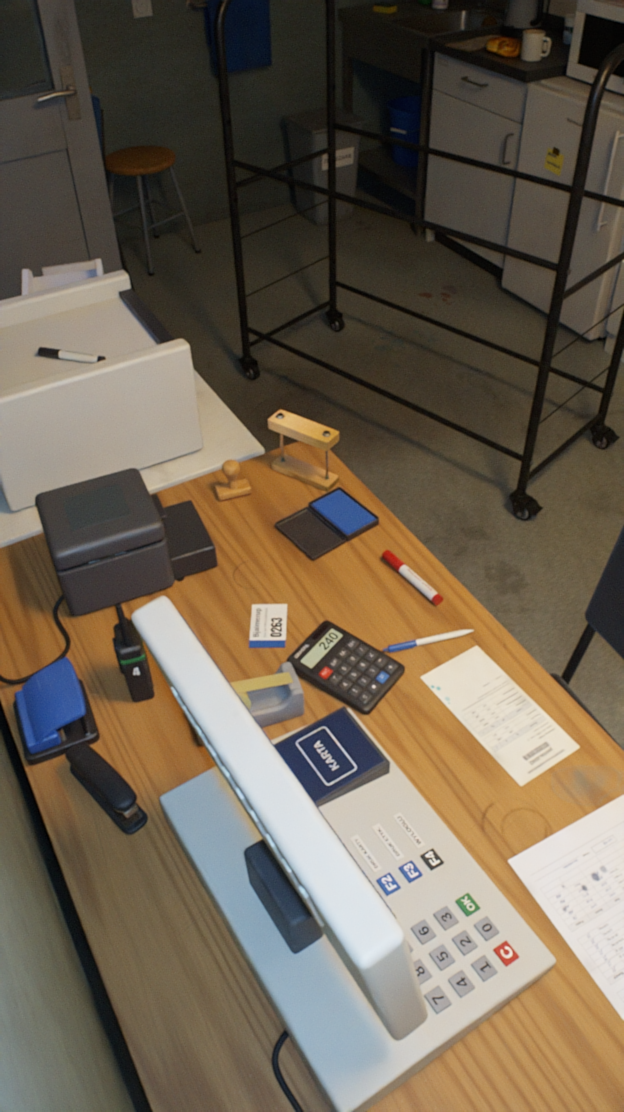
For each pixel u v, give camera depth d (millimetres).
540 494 2607
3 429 1375
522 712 1135
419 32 3453
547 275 3271
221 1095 812
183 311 3531
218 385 3104
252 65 3746
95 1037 745
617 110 2736
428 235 3960
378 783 1029
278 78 3931
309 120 3887
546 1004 866
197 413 1550
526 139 3098
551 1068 822
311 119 3898
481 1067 824
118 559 1234
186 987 888
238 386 3095
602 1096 802
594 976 884
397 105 4167
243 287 2880
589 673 2097
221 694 693
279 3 3719
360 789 1018
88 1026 728
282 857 641
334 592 1308
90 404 1427
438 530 2497
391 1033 712
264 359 3230
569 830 1008
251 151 4089
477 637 1235
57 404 1396
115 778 1011
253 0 3578
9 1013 417
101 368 1402
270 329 3399
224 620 1271
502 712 1136
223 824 967
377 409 2965
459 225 3693
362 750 1039
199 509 1460
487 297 3560
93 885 973
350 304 3539
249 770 643
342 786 1004
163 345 1451
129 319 1606
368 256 3879
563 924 926
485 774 1068
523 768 1072
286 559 1364
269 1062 833
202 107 3838
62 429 1430
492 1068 823
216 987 887
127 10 3433
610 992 871
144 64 3598
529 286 3387
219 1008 872
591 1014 857
